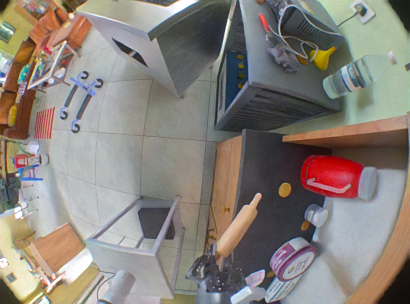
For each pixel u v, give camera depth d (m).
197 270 0.162
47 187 1.197
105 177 1.211
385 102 0.109
